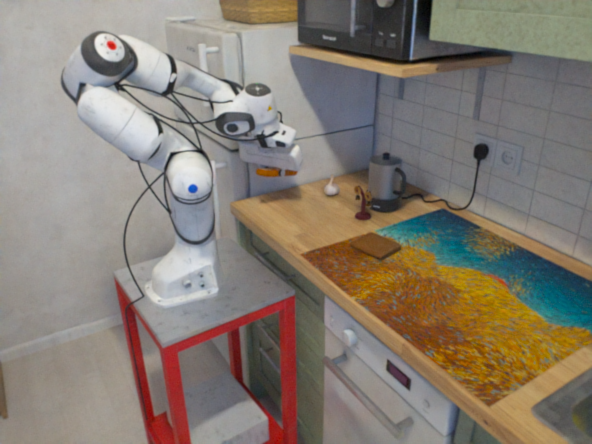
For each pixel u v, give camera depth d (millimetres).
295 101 1701
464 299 1180
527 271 1285
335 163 1891
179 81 1307
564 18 894
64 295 2380
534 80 1325
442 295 1196
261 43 1561
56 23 1952
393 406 1179
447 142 1640
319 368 1504
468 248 1397
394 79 1782
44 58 1975
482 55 1352
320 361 1487
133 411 2058
